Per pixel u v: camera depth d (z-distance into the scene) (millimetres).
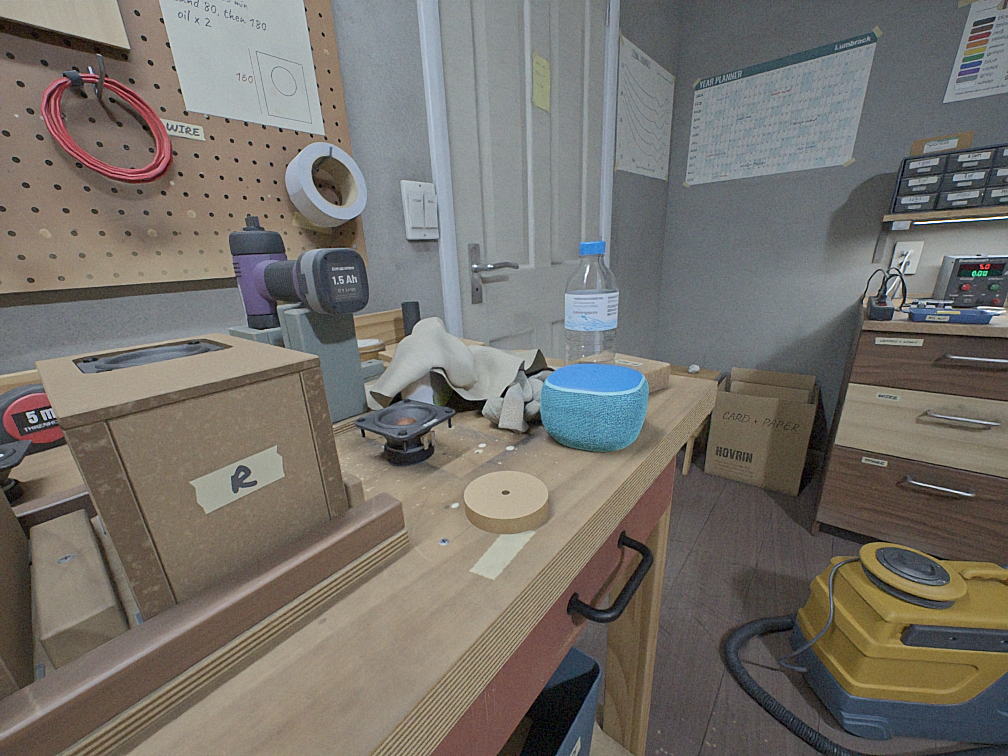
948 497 1198
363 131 762
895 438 1239
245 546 201
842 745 868
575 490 300
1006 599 801
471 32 917
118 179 487
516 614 213
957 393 1128
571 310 424
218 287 628
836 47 1496
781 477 1716
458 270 1011
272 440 203
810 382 1777
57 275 480
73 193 479
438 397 445
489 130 1017
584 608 329
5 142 435
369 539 230
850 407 1289
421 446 349
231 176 595
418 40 818
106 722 151
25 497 336
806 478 1829
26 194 452
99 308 531
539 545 246
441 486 316
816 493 1719
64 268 484
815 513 1493
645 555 381
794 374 1808
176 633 164
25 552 235
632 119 1574
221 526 191
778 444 1689
